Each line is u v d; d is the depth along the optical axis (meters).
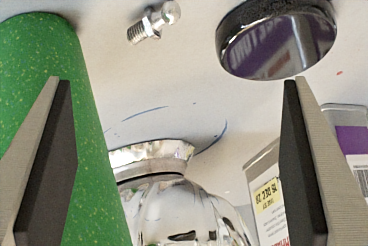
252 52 0.328
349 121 0.465
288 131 0.096
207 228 0.411
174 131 0.433
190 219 0.409
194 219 0.410
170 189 0.426
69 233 0.230
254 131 0.471
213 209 0.425
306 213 0.079
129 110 0.386
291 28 0.315
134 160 0.436
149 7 0.291
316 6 0.308
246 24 0.304
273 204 0.499
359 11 0.345
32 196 0.080
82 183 0.243
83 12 0.283
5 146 0.244
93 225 0.237
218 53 0.325
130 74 0.346
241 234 0.423
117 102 0.373
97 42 0.309
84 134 0.256
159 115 0.404
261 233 0.512
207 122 0.433
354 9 0.341
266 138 0.491
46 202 0.085
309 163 0.084
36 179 0.082
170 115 0.408
